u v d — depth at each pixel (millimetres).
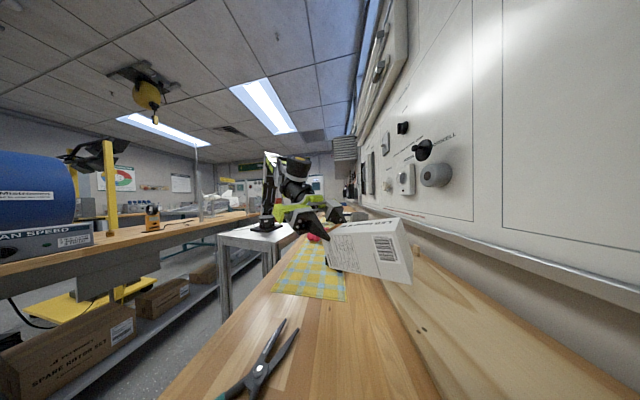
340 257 190
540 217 153
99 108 1787
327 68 1343
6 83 1383
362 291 252
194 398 122
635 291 101
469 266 263
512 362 132
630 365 120
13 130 1767
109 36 1027
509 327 166
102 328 695
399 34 405
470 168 230
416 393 120
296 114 2061
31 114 1856
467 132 233
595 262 121
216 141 2897
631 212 106
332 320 195
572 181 131
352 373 136
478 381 120
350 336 172
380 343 162
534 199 157
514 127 172
